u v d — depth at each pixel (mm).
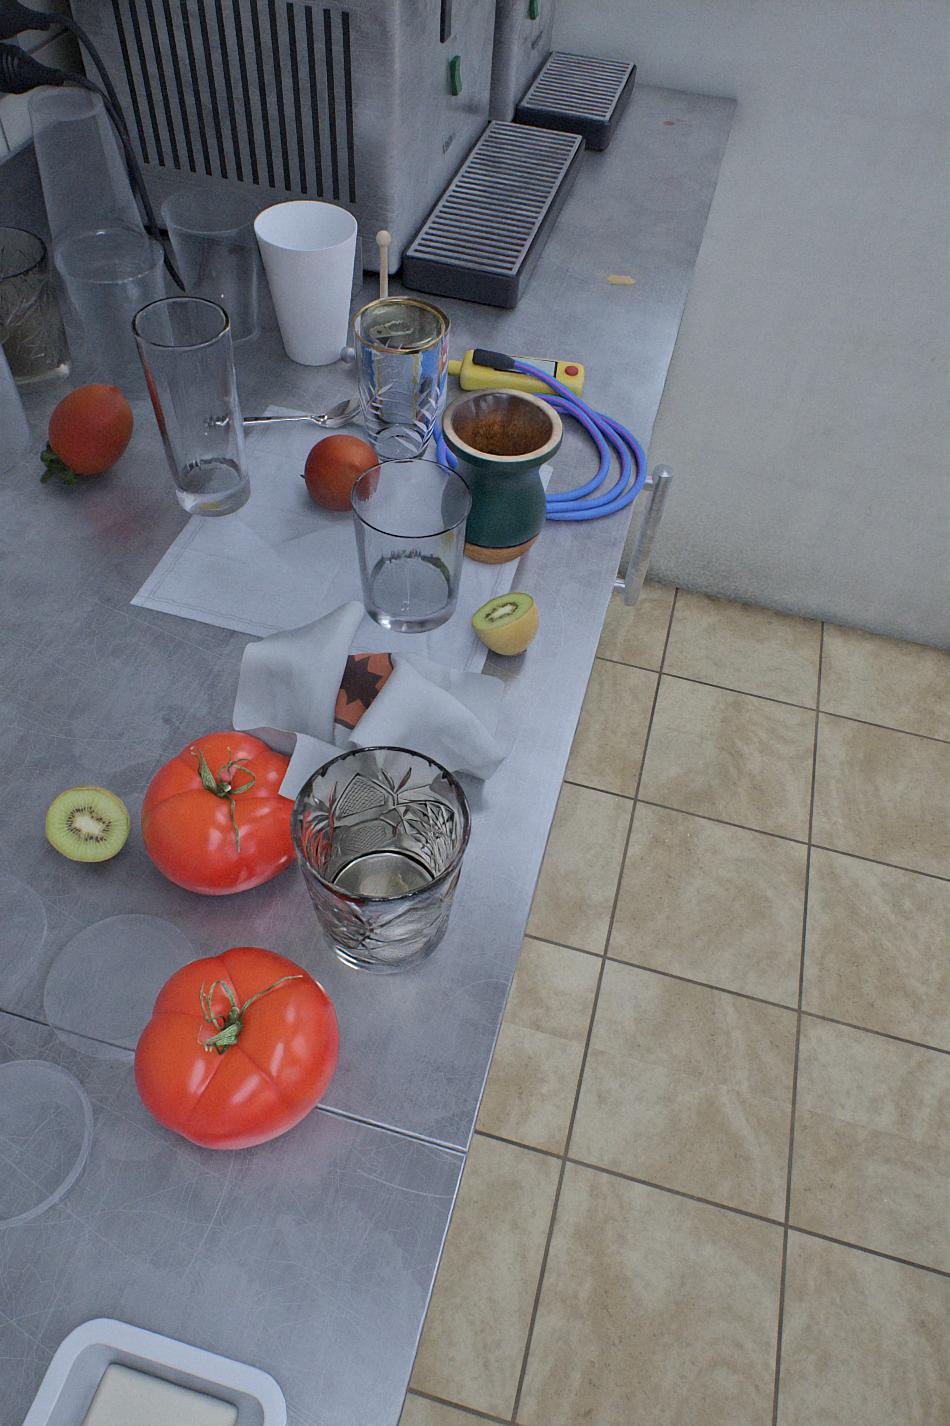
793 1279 1241
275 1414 391
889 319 1478
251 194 912
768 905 1568
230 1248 440
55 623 662
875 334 1501
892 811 1696
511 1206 1273
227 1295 429
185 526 728
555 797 600
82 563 699
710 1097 1375
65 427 707
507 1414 1137
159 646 655
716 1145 1336
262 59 817
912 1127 1367
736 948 1519
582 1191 1290
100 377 837
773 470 1734
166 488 754
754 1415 1151
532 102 1168
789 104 1297
